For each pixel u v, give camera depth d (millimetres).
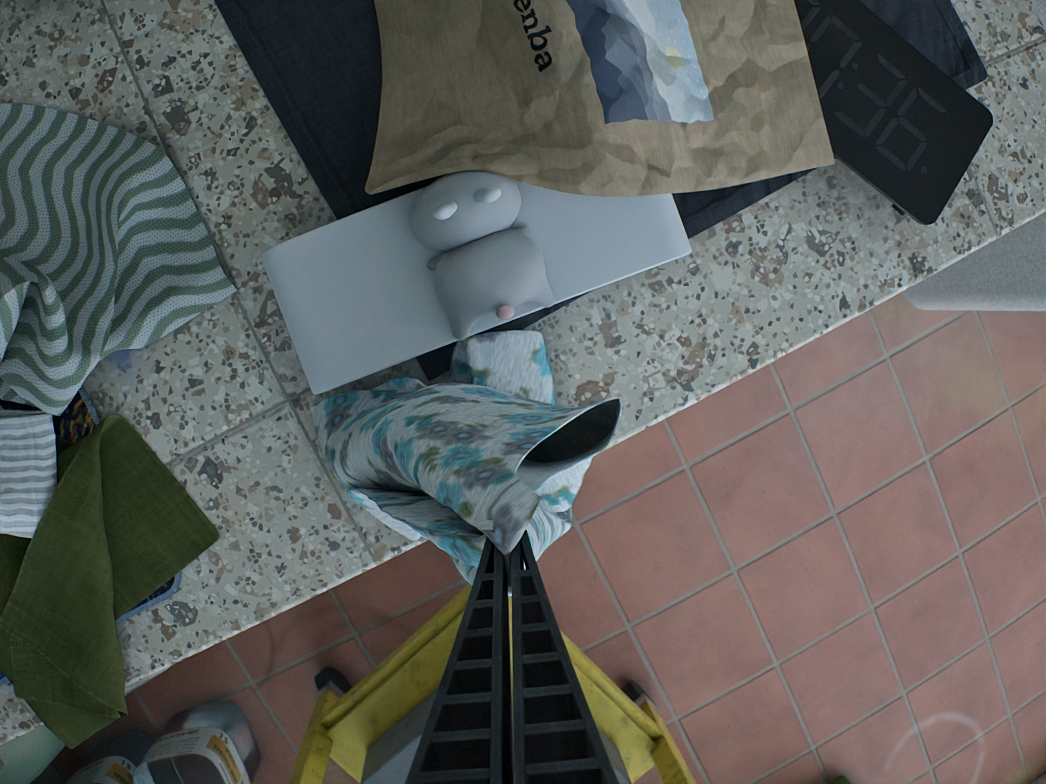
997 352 1401
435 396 321
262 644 1316
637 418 423
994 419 1411
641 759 1164
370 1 391
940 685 1448
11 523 365
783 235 422
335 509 412
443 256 330
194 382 400
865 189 424
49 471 380
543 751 147
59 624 390
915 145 392
